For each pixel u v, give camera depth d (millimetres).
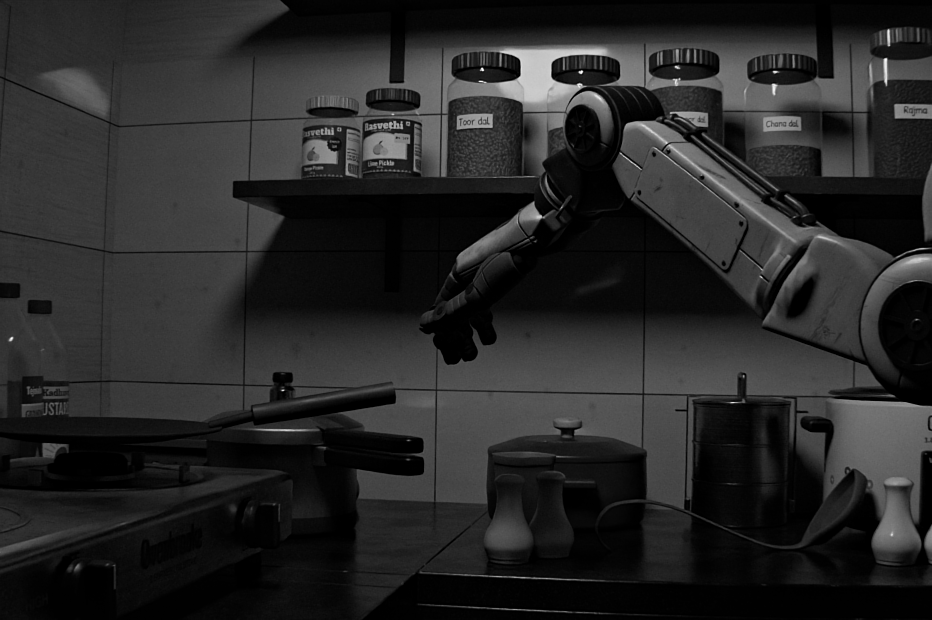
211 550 897
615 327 1569
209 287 1671
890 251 1508
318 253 1644
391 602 975
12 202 1412
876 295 701
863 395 1246
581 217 964
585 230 976
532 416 1584
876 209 1412
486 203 1454
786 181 1307
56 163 1521
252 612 880
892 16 1516
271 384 1650
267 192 1413
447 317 1039
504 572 1079
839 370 1515
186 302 1677
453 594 1070
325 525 1263
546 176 973
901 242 1506
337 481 1279
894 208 1396
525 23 1603
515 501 1131
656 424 1555
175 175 1686
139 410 1684
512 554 1116
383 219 1629
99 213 1652
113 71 1680
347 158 1485
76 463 968
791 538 1285
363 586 998
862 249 738
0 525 703
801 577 1050
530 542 1126
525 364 1588
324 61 1652
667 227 862
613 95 893
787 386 1527
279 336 1650
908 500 1108
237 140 1671
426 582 1074
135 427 1088
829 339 742
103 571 660
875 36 1363
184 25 1693
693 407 1434
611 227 1574
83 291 1608
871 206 1386
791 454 1523
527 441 1388
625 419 1563
